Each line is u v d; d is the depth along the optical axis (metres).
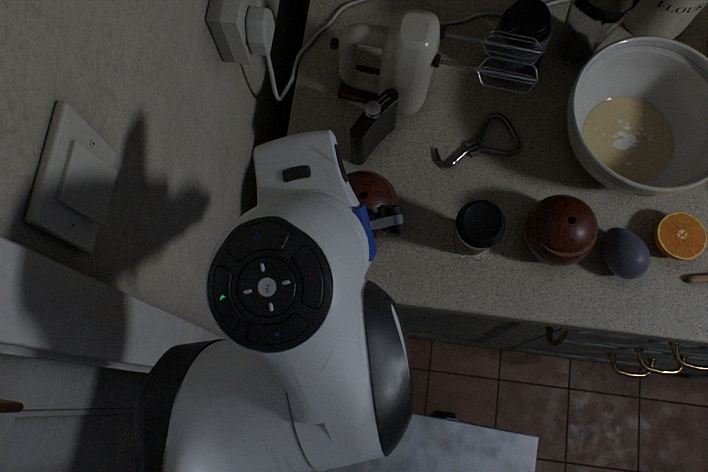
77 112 0.426
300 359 0.332
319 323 0.321
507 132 0.951
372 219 0.557
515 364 1.759
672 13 0.915
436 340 1.605
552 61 0.981
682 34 0.992
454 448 0.873
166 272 0.663
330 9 1.003
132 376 1.327
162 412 0.374
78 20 0.427
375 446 0.371
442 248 0.907
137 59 0.528
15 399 0.896
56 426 1.049
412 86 0.857
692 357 1.308
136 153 0.549
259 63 0.963
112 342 0.515
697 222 0.884
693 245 0.875
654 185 0.889
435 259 0.903
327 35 0.992
